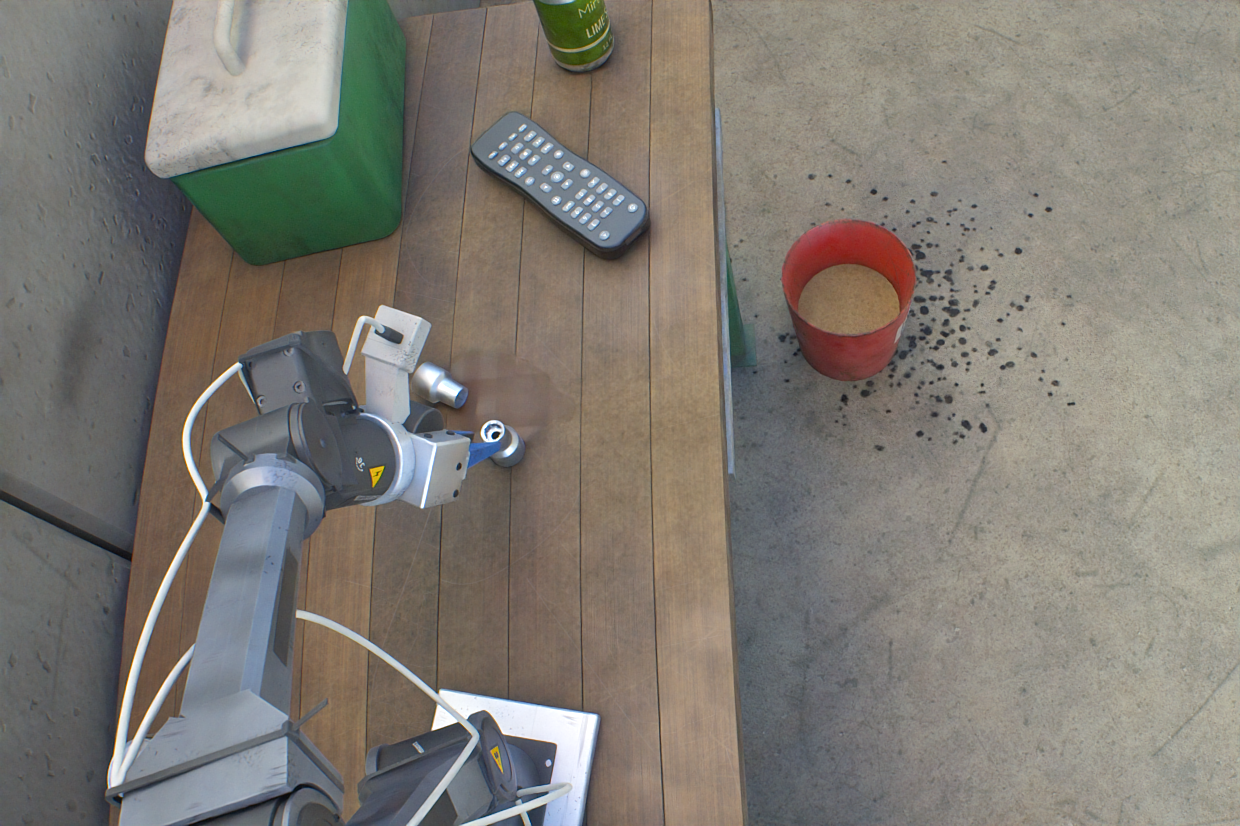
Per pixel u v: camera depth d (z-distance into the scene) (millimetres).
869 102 1990
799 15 2065
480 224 948
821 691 1600
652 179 970
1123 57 2057
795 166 1932
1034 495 1722
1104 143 1977
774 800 1540
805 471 1723
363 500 649
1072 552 1690
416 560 834
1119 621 1653
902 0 2089
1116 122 1996
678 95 1006
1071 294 1856
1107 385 1796
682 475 868
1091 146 1973
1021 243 1889
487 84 1006
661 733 795
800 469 1724
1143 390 1795
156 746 380
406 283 924
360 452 627
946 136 1968
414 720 789
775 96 1989
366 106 875
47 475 744
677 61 1021
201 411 873
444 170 968
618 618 825
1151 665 1630
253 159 794
